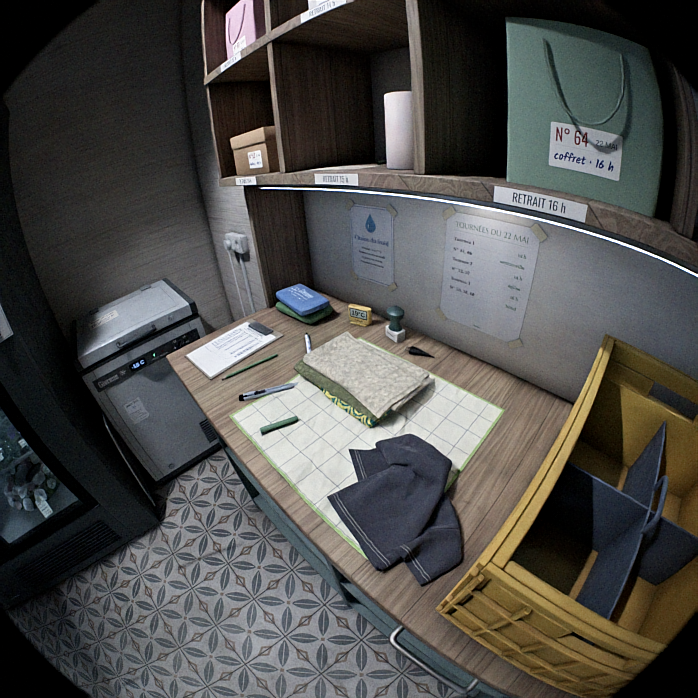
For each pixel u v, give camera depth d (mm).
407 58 473
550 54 196
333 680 740
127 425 1191
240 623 916
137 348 1123
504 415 575
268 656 812
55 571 825
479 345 705
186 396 1371
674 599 160
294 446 554
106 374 1054
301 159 542
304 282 1055
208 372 740
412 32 249
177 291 1342
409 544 374
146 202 1356
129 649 718
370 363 661
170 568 1080
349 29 363
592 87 191
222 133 661
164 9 805
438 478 439
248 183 630
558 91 219
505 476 468
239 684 700
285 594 1026
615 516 283
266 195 826
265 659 801
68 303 1245
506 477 466
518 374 657
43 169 881
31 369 671
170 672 683
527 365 630
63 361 1055
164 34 921
